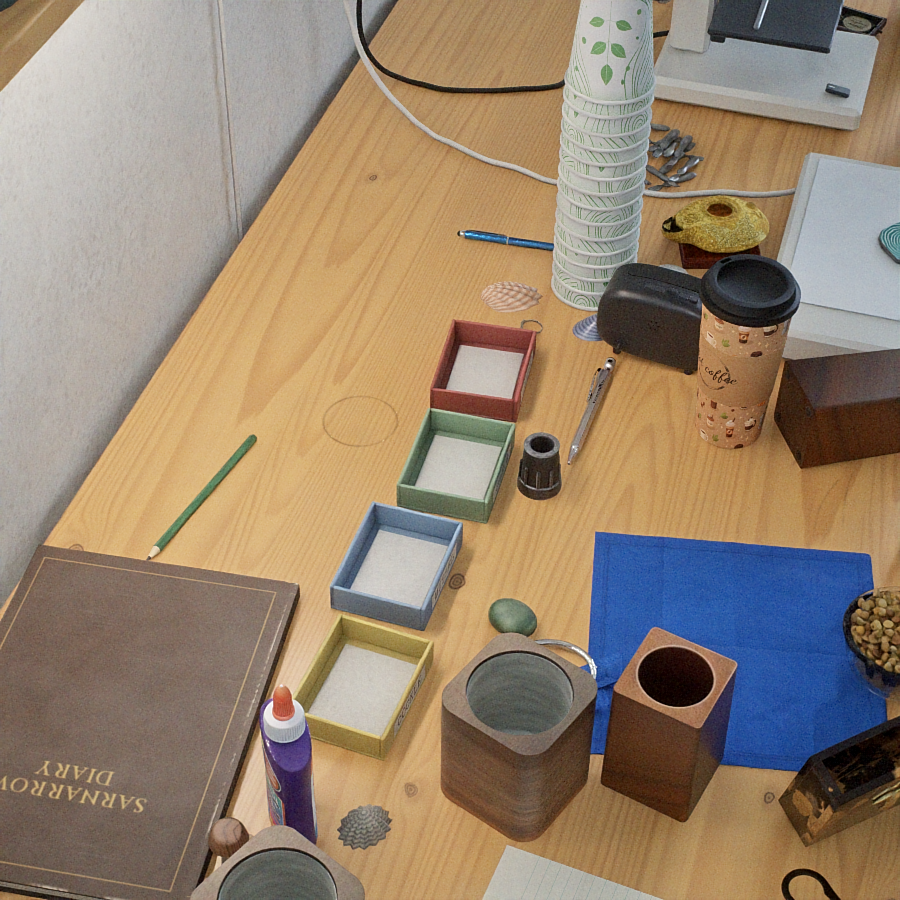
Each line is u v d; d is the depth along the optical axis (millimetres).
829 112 1863
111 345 1530
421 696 1317
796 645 1356
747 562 1419
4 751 1256
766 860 1216
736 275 1445
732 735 1292
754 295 1426
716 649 1352
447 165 1828
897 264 1648
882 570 1417
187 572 1385
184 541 1430
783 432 1528
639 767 1222
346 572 1391
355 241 1730
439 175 1814
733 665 1198
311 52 1882
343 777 1262
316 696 1310
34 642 1330
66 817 1216
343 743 1276
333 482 1482
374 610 1364
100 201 1447
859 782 1249
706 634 1363
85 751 1257
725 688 1187
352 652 1341
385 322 1639
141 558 1416
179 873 1184
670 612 1379
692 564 1417
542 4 2074
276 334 1624
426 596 1385
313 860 1097
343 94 1925
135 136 1487
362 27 1914
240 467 1494
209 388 1568
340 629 1347
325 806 1244
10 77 846
